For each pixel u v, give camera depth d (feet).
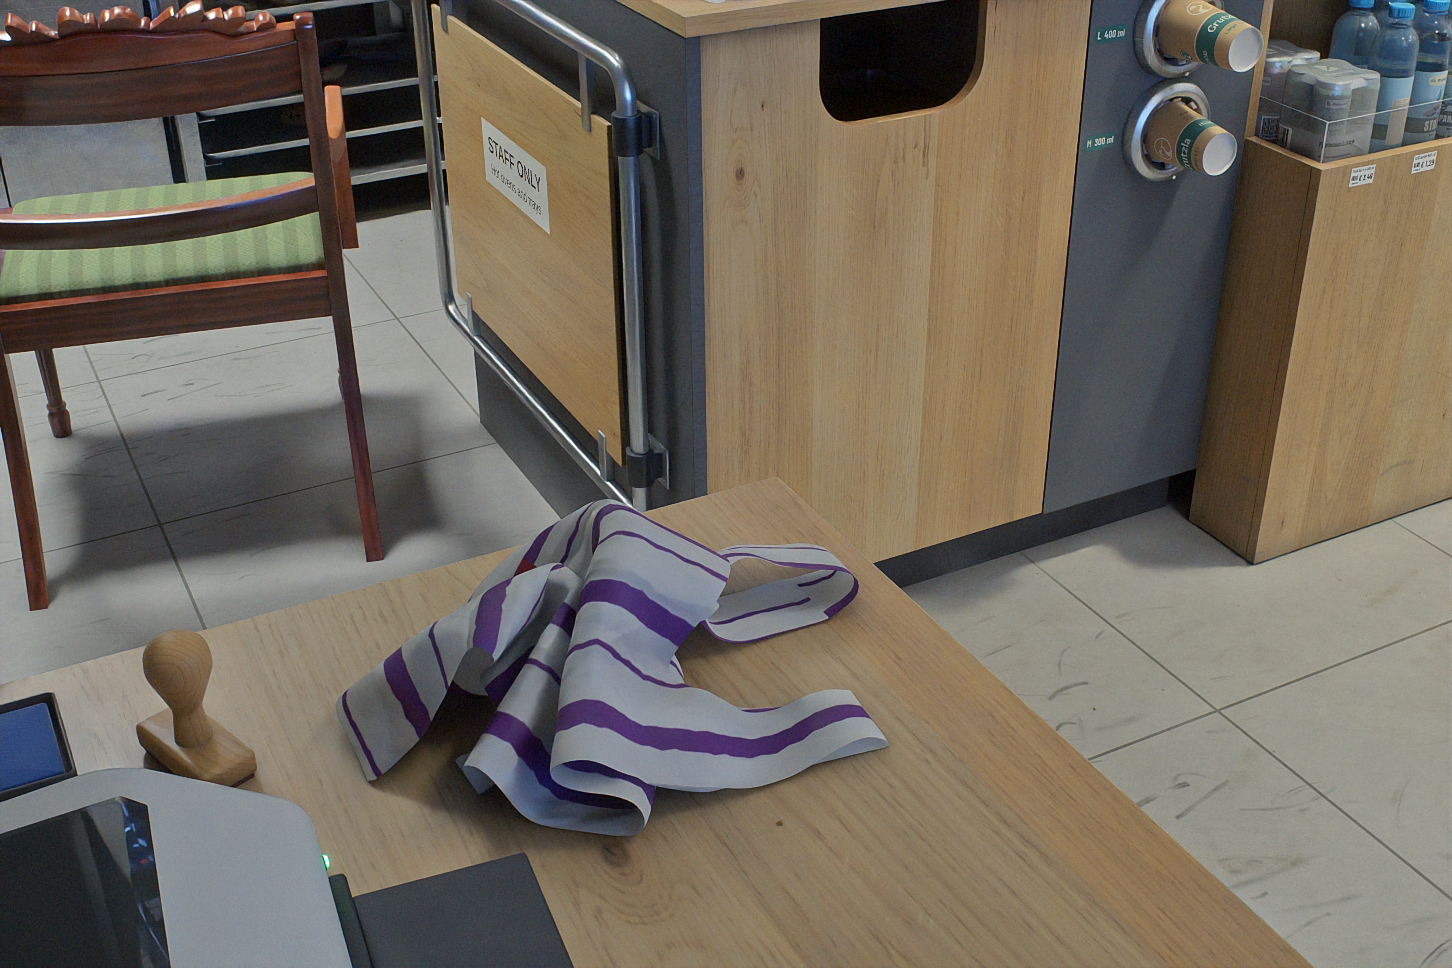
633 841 2.530
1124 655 8.032
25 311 8.161
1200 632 8.190
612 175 7.065
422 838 2.538
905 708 2.805
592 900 2.423
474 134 8.535
